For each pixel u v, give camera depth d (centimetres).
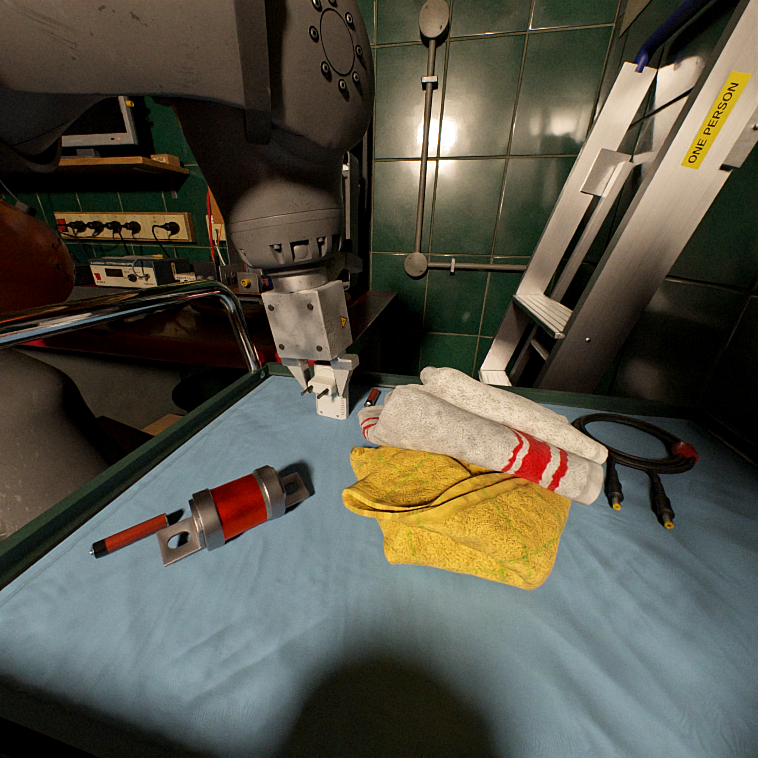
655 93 59.3
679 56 53.8
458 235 103.7
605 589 20.0
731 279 39.8
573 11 79.2
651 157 58.5
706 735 14.2
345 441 33.9
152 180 118.2
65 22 12.9
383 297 104.7
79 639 17.1
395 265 111.5
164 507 25.3
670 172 37.9
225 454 31.5
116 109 99.5
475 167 95.7
